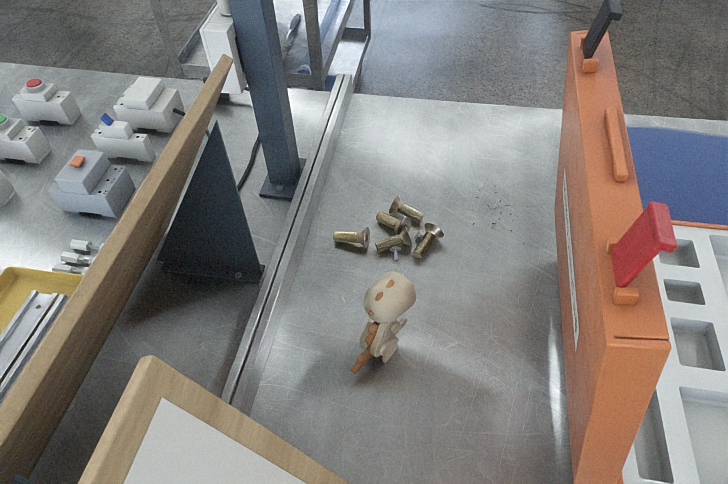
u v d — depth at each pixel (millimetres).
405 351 657
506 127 924
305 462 425
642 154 869
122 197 820
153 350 669
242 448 374
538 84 2436
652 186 823
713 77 2421
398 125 936
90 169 778
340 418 607
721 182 823
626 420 384
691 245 685
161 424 326
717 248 705
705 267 656
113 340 680
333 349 662
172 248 724
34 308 701
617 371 337
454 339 666
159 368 334
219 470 354
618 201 386
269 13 649
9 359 648
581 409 436
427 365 645
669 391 558
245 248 694
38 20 2924
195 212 656
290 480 406
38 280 740
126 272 512
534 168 857
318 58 1603
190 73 1732
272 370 647
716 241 696
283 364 651
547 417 601
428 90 2434
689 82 2405
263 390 631
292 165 817
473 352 654
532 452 577
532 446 581
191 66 1711
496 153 882
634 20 2751
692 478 505
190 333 683
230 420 371
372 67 2565
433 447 583
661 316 323
